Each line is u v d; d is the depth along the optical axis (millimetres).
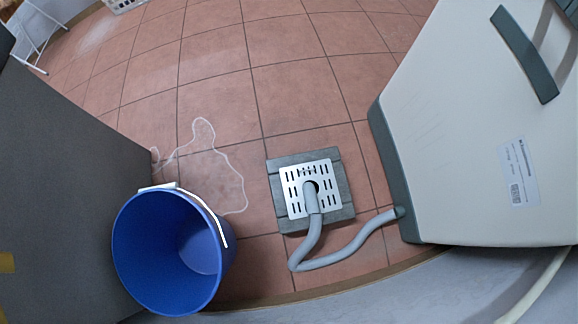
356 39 826
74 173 326
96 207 379
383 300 382
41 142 235
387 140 588
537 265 177
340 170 596
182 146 704
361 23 859
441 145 368
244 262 605
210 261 603
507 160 209
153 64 814
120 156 514
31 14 595
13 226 139
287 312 447
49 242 215
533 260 199
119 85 793
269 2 904
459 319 200
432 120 380
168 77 788
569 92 80
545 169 139
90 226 343
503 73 182
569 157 96
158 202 461
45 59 967
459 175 327
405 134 495
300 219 563
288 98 745
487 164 253
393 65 789
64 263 235
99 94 788
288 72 776
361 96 746
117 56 851
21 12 479
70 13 908
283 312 450
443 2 238
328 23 854
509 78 174
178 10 922
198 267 597
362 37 831
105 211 408
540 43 101
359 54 802
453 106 310
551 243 119
